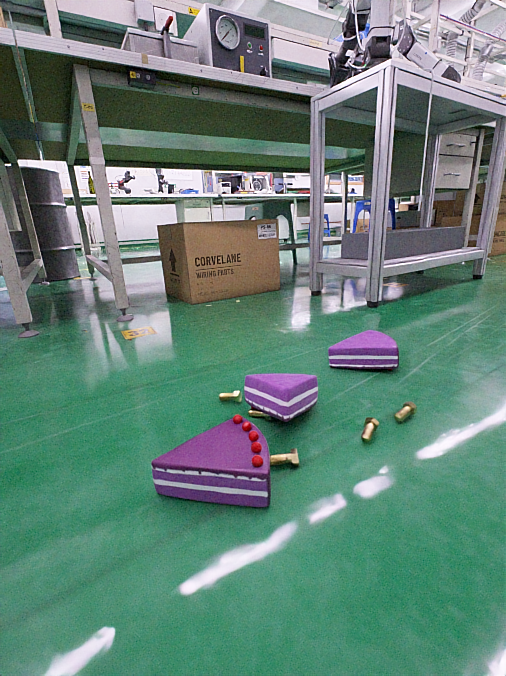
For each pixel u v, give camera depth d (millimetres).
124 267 3034
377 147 1042
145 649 250
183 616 270
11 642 259
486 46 2727
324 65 1934
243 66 1240
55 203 2278
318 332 954
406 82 1010
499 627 252
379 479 402
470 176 1952
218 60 1210
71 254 2442
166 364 782
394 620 260
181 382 686
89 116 990
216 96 1159
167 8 1494
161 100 1245
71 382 712
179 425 535
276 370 719
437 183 1826
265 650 246
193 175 7826
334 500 375
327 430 502
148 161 2313
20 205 2132
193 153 2141
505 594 274
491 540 320
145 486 410
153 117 1426
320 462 436
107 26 1556
